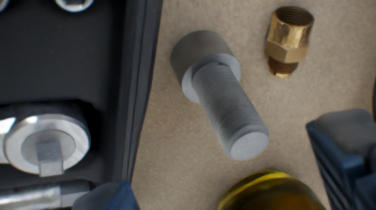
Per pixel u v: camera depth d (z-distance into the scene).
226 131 0.173
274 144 0.292
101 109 0.181
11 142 0.171
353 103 0.289
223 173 0.296
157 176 0.275
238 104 0.178
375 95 0.239
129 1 0.137
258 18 0.216
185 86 0.203
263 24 0.219
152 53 0.151
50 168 0.172
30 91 0.164
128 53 0.149
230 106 0.179
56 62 0.159
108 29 0.155
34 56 0.154
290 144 0.298
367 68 0.269
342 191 0.076
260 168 0.306
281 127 0.281
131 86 0.157
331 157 0.077
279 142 0.292
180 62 0.202
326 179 0.093
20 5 0.140
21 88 0.162
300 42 0.206
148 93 0.165
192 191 0.298
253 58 0.233
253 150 0.177
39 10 0.143
